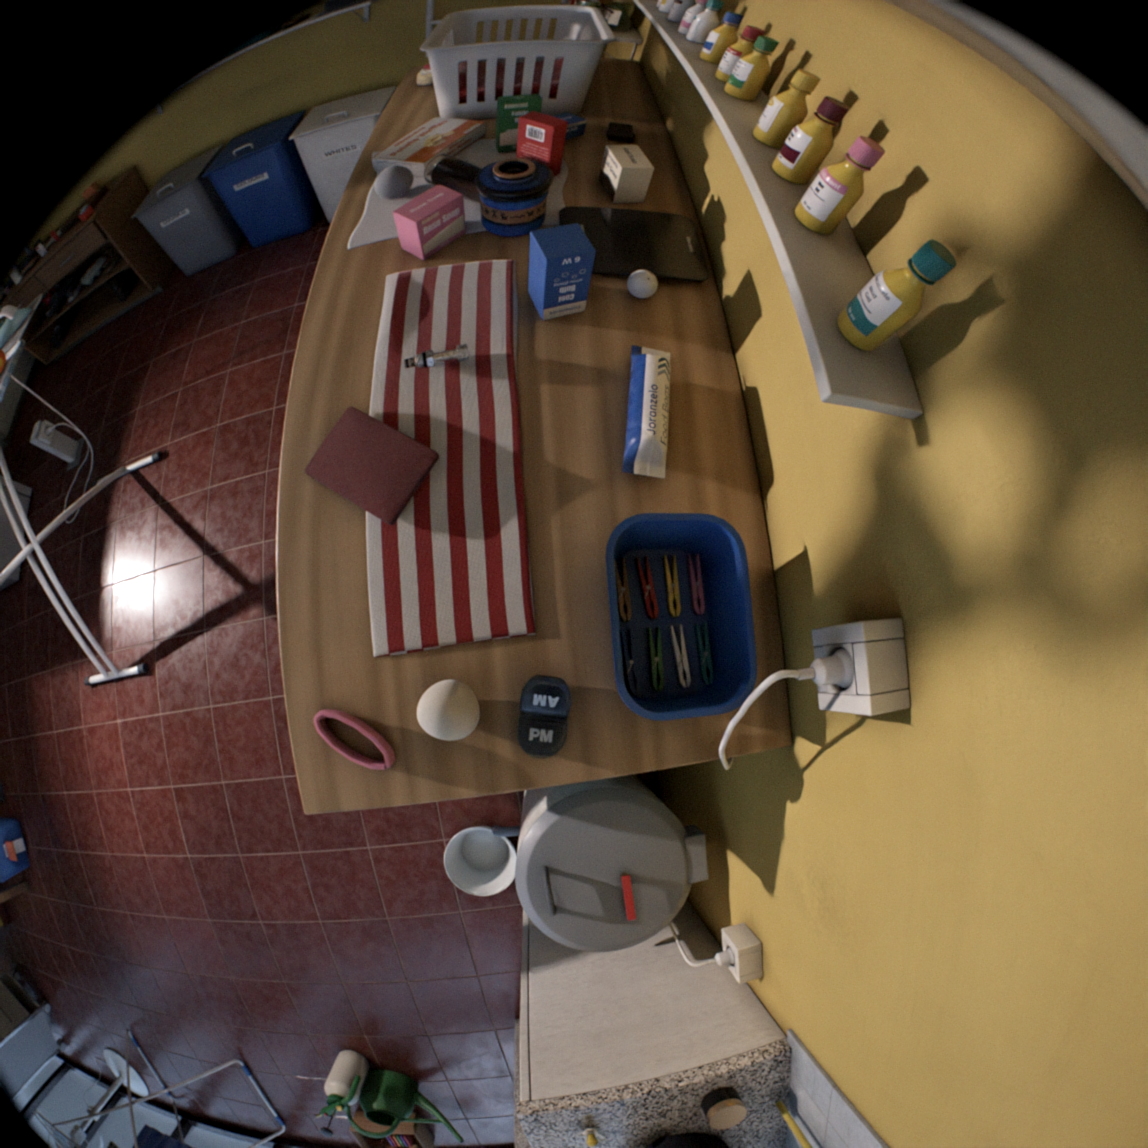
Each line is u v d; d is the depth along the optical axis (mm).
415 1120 1120
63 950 864
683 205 553
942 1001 328
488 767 511
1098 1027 166
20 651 863
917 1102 333
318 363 448
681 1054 651
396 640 483
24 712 875
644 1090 576
